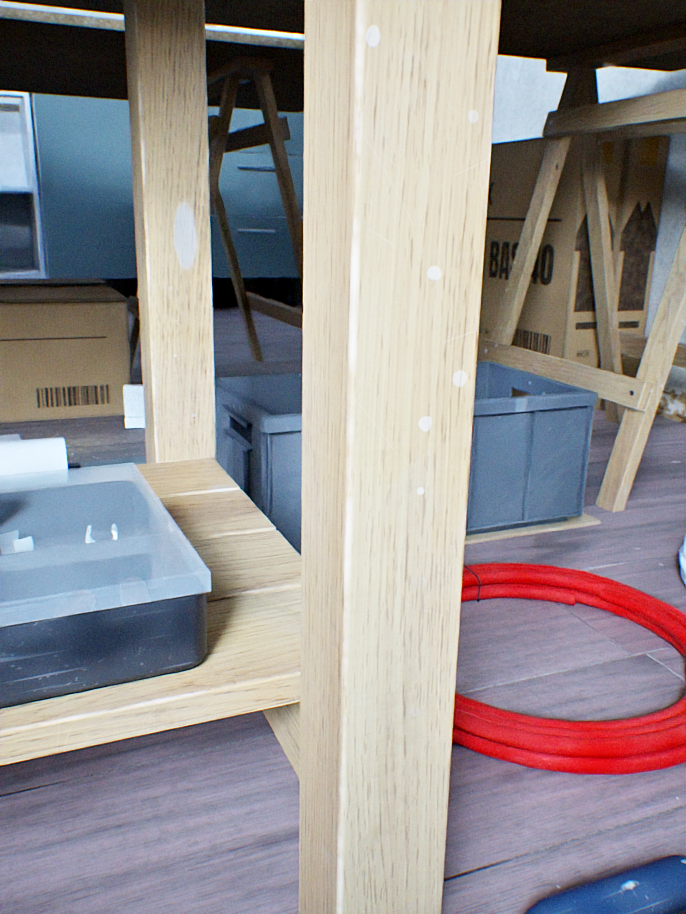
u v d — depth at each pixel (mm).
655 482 1472
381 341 326
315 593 387
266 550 580
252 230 3736
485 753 711
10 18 1408
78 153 3426
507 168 2078
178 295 748
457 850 610
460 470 357
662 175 1895
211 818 637
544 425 1185
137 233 761
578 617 968
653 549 1173
